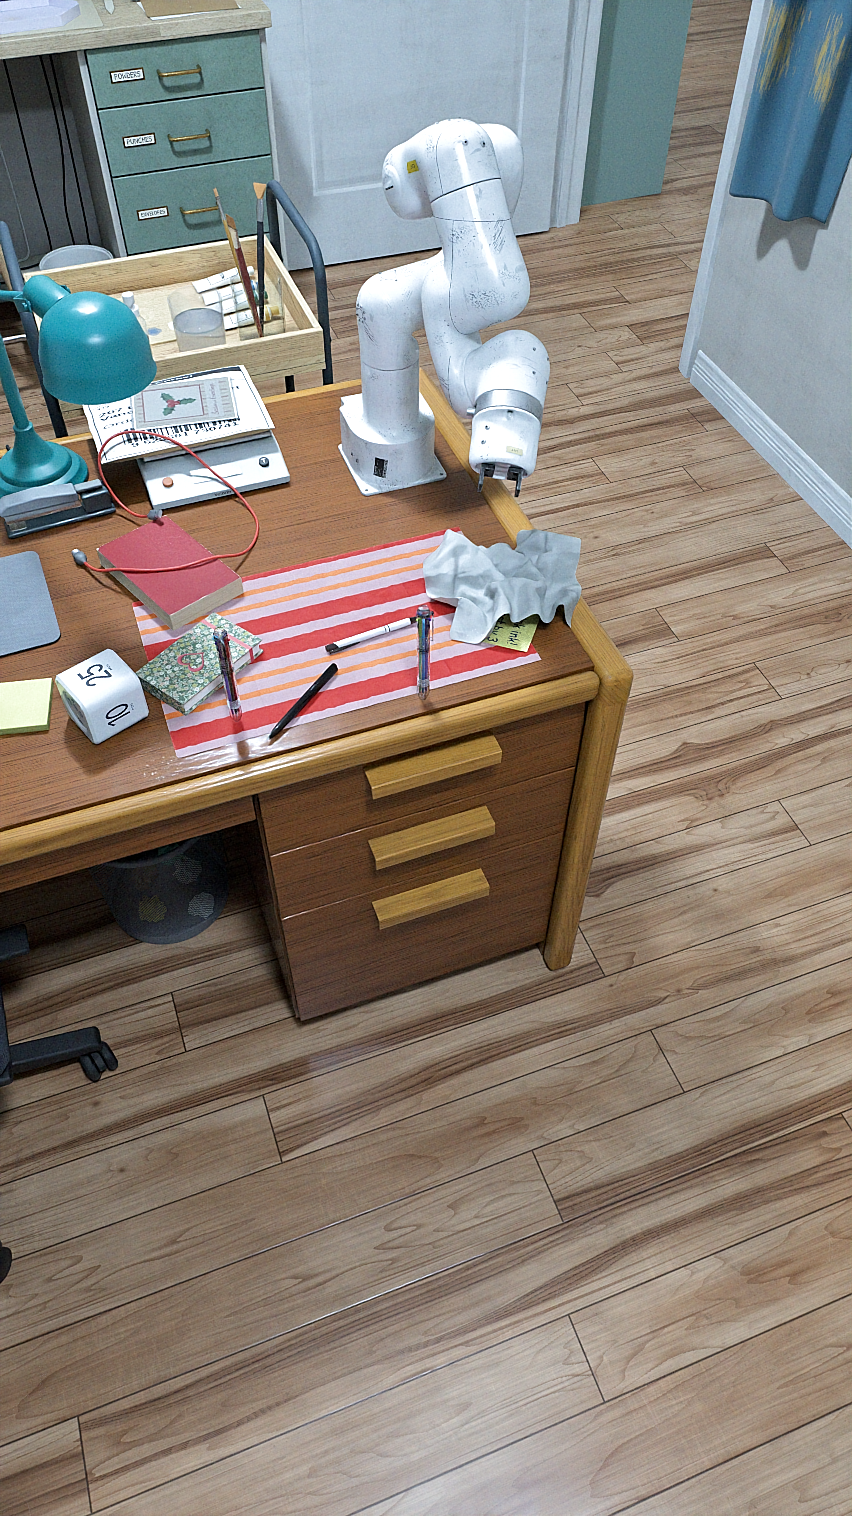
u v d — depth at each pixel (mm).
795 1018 1827
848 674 2344
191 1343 1513
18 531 1480
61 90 3037
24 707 1270
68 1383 1482
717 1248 1593
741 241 2721
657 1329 1524
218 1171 1665
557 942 1799
